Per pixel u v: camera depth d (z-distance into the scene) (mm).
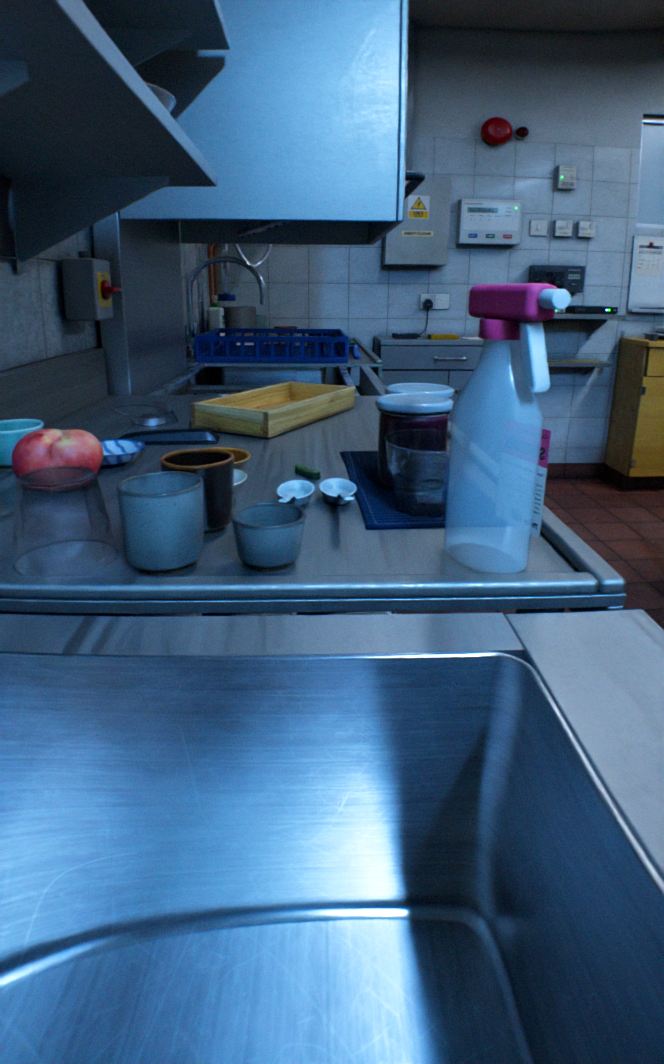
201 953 425
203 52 1185
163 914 436
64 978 426
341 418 1120
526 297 426
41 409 1017
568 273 3052
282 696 388
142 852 422
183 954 425
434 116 2902
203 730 394
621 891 258
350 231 1886
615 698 335
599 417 3339
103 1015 412
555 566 511
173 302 1798
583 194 3020
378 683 387
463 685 390
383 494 686
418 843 429
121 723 390
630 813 258
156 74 1193
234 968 418
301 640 399
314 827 421
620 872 256
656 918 239
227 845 424
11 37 409
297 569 502
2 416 883
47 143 696
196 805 412
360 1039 397
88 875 425
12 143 688
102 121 613
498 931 425
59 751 396
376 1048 396
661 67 2864
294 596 452
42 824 412
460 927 437
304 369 2071
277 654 384
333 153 1248
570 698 337
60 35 401
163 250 1674
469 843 430
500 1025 406
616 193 3022
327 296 3117
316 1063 392
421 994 410
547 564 515
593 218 3054
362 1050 395
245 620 424
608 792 269
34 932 431
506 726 392
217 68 1194
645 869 238
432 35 2796
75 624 414
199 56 1186
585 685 349
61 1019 414
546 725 334
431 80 2854
